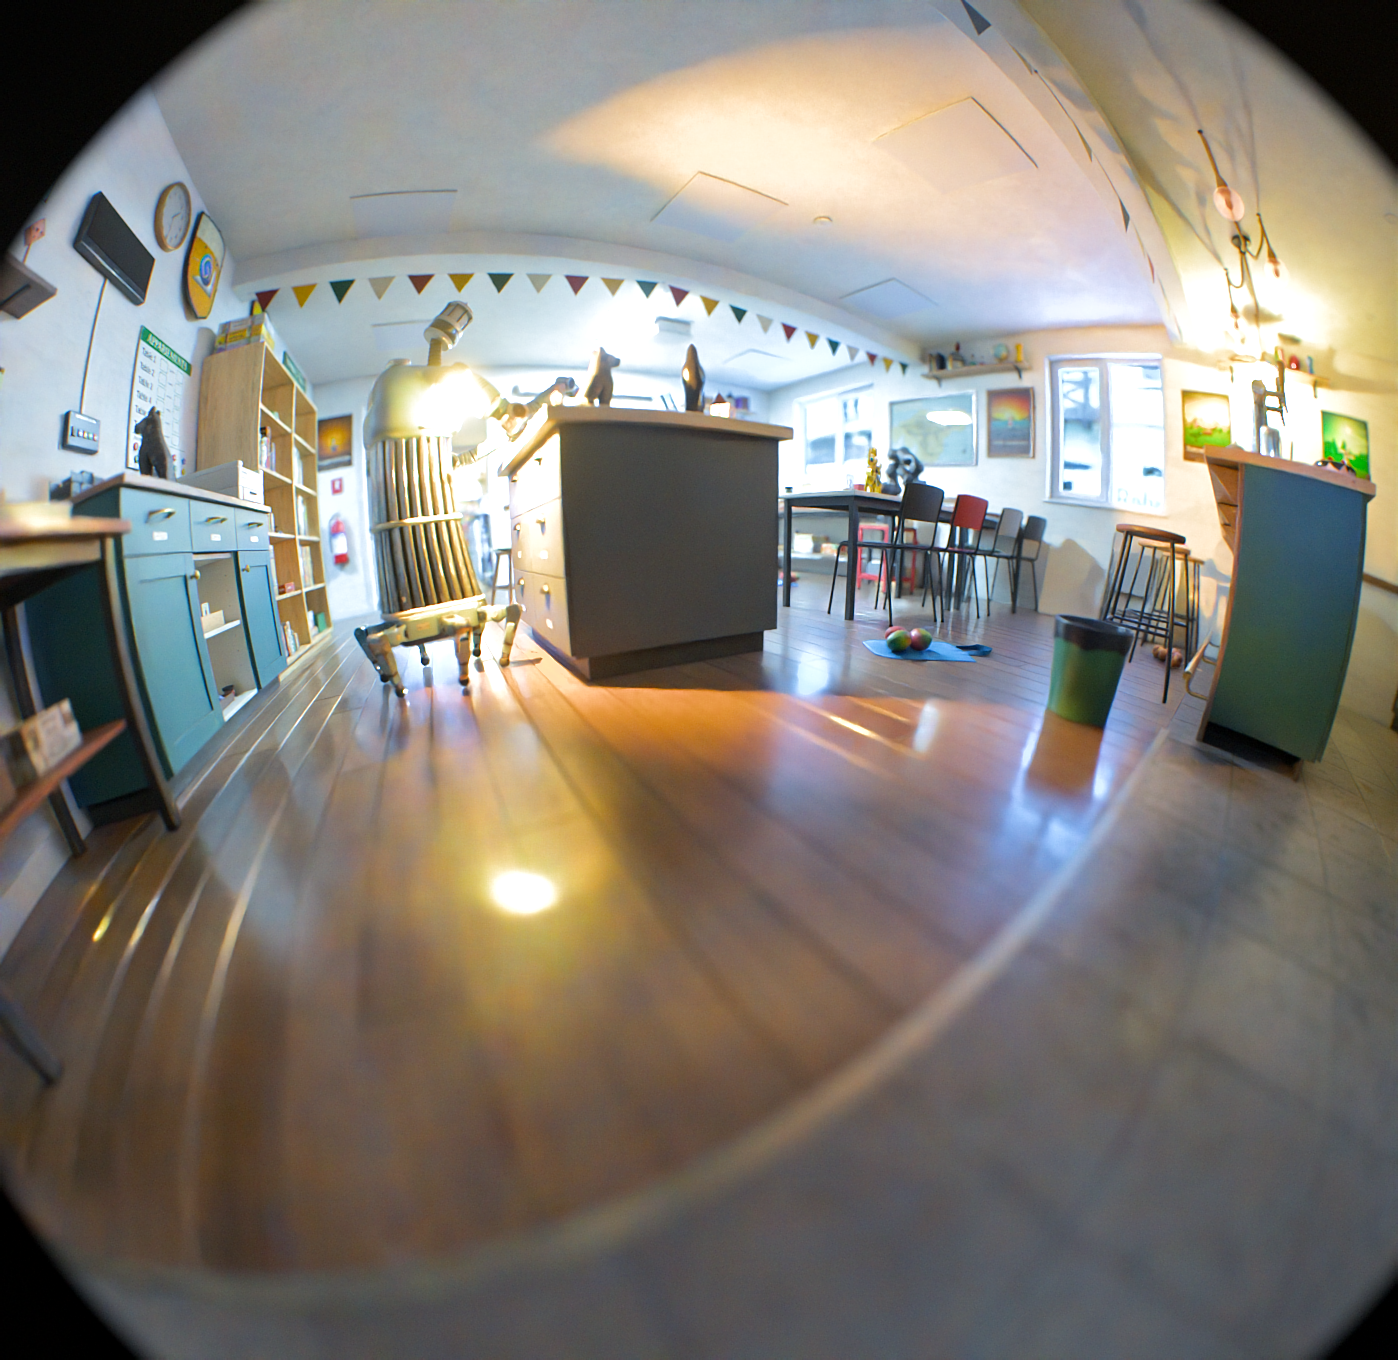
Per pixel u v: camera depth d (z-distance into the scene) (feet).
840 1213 0.882
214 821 2.343
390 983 1.536
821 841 2.606
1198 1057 1.002
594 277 7.696
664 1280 0.701
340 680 5.877
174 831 2.110
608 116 3.153
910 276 8.060
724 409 5.038
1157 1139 0.796
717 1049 1.447
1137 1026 1.241
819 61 2.112
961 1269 0.649
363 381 10.742
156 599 2.204
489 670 5.958
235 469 3.709
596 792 3.099
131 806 2.088
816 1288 0.674
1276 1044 0.850
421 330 8.957
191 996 1.070
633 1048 1.437
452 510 5.017
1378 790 2.161
